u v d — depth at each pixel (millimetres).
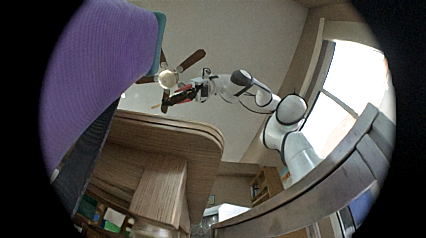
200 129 181
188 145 188
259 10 1422
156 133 177
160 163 184
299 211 87
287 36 1661
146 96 2705
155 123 177
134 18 85
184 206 271
